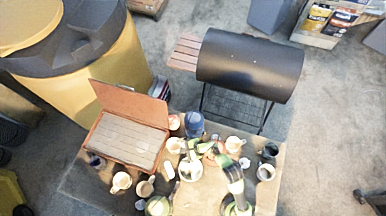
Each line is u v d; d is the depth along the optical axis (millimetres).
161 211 975
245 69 1395
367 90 2325
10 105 1946
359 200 1807
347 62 2490
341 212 1832
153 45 2695
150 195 1166
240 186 784
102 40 1297
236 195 813
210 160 1196
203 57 1442
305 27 2345
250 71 1391
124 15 1440
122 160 1261
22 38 1121
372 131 2128
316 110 2245
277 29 2742
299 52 1374
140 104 1181
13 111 1989
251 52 1385
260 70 1375
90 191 1236
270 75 1366
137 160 1258
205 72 1493
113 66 1500
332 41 2467
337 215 1824
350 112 2222
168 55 2619
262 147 1313
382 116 2192
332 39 2448
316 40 2526
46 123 2285
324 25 2334
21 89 2109
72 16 1282
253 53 1381
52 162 2103
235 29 2765
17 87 2068
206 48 1431
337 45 2601
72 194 1232
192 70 1592
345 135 2120
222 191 1213
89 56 1296
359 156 2028
